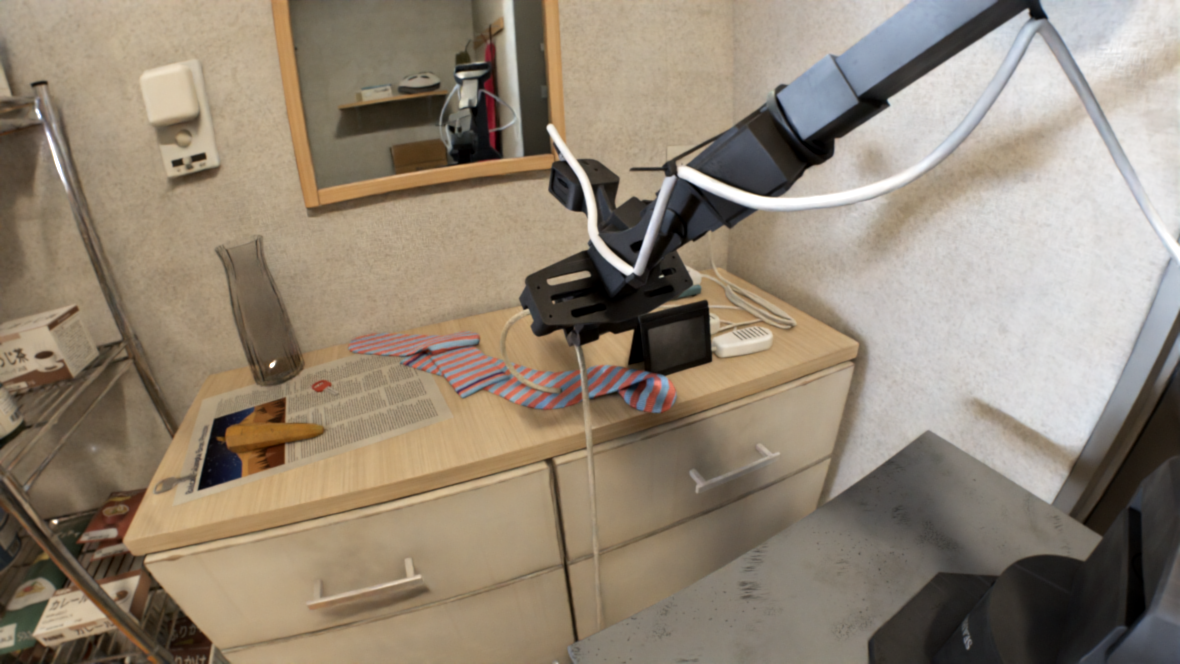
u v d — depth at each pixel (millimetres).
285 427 495
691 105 797
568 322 365
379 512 450
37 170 440
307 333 706
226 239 599
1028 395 443
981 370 499
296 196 619
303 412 558
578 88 714
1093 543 295
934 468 408
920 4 148
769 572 333
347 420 542
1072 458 398
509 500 506
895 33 160
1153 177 285
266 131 566
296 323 692
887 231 594
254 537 409
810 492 757
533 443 501
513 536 531
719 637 290
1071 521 320
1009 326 455
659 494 597
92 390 579
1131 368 327
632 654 284
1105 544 180
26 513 303
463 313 799
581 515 559
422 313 771
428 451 492
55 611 412
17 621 391
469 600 551
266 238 624
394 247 710
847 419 738
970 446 526
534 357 662
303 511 424
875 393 673
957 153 468
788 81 685
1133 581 142
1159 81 260
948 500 370
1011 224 428
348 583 471
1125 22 268
